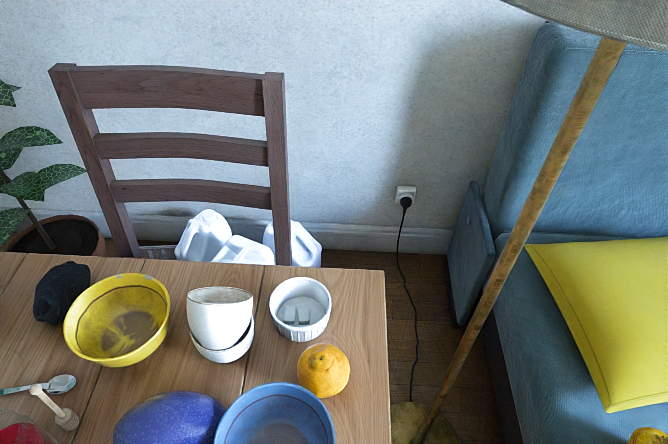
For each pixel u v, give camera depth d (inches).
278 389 22.20
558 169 20.48
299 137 55.33
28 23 46.45
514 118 45.78
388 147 55.84
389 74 48.80
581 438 35.13
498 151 49.97
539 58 40.56
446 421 52.08
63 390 24.26
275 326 27.31
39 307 25.74
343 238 67.62
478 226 51.91
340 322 27.59
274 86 31.34
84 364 25.45
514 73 48.09
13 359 25.55
